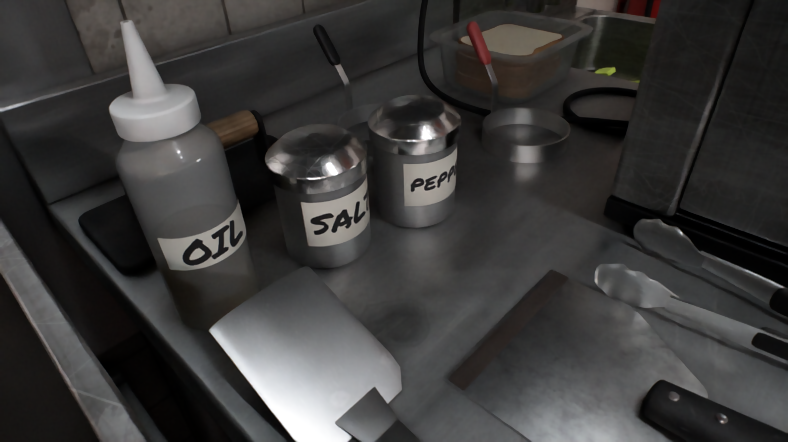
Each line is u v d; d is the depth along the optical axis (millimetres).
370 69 723
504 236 413
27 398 285
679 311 325
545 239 407
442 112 387
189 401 662
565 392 293
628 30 1024
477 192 467
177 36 534
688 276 366
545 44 624
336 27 649
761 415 277
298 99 650
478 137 553
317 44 638
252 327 305
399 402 294
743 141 316
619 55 1059
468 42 644
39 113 447
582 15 1049
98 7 471
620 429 273
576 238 407
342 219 365
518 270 380
